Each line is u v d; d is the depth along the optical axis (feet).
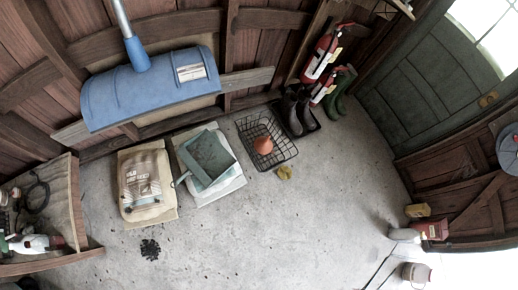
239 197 2.534
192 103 2.793
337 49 2.073
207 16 1.411
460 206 1.873
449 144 2.055
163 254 1.785
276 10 1.696
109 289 1.143
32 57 0.538
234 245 2.121
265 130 3.298
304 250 2.249
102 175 2.073
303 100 3.295
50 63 0.701
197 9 1.341
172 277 1.629
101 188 1.962
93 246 1.426
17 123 0.651
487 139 1.267
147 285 1.433
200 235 2.090
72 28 0.726
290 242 2.293
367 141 3.816
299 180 2.901
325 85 3.183
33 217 0.781
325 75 3.118
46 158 1.283
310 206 2.680
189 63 1.371
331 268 2.115
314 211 2.643
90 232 1.523
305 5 1.888
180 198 2.305
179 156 2.259
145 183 1.995
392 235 2.438
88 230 1.523
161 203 1.949
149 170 2.128
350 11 2.264
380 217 2.776
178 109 2.731
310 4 1.895
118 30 1.008
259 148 2.932
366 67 3.603
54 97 1.037
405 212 2.885
